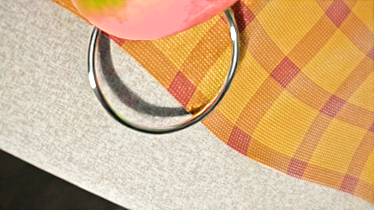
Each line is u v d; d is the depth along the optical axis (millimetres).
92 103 249
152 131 255
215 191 289
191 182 282
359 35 302
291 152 302
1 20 222
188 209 285
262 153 292
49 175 1187
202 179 284
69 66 240
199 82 267
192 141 276
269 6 274
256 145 290
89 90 247
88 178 258
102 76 248
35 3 227
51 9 230
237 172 292
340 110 311
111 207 1271
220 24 265
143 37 199
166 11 183
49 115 242
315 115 303
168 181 276
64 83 241
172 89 263
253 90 282
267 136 293
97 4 184
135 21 186
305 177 312
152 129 255
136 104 258
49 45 234
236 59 264
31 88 235
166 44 256
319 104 303
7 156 1135
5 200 1156
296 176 308
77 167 254
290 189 311
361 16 299
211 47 265
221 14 264
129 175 266
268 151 294
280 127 295
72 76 242
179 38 258
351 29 298
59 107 243
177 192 280
